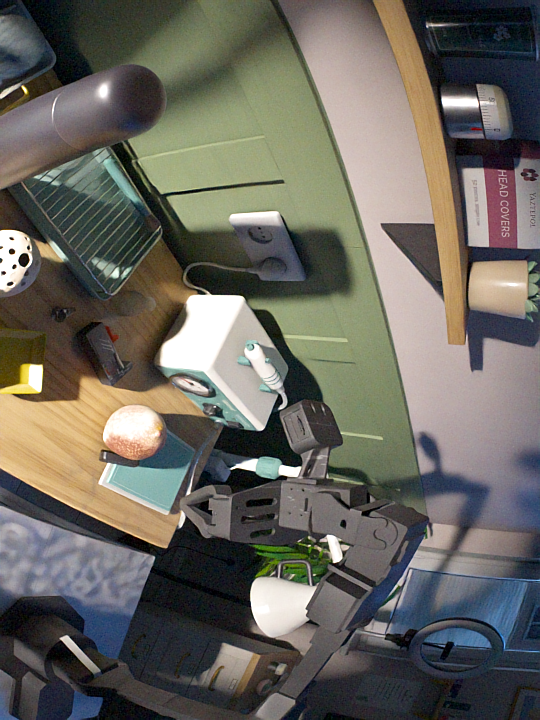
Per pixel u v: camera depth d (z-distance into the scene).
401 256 0.685
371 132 0.513
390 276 0.731
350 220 0.643
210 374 0.726
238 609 1.933
